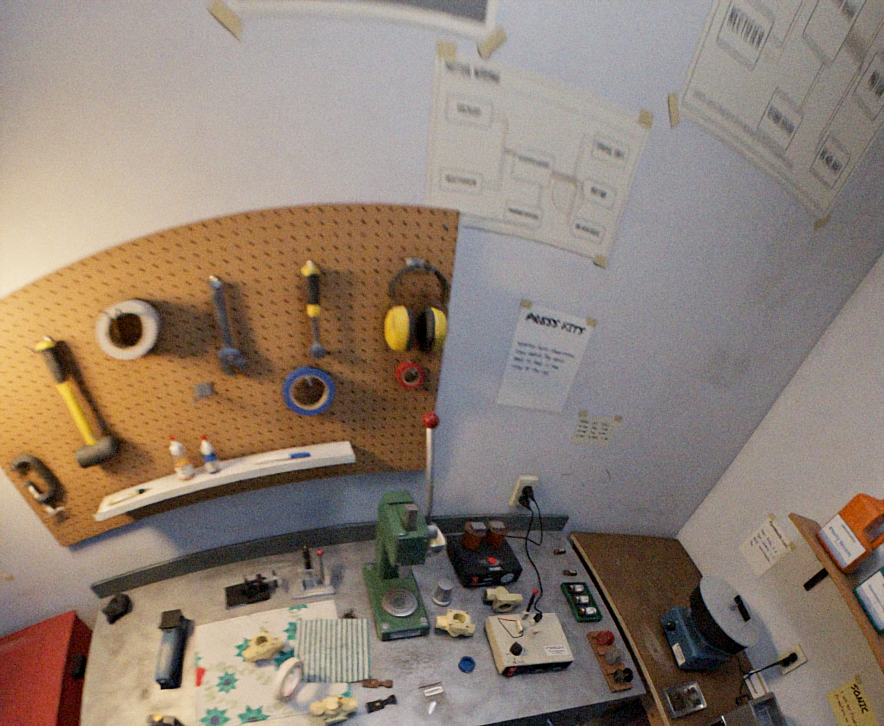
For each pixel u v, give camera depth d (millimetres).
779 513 706
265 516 990
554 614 971
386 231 326
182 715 932
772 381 470
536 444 851
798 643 769
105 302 336
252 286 399
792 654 786
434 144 178
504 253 365
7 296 237
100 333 364
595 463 907
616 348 537
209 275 357
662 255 285
